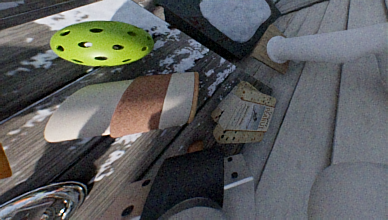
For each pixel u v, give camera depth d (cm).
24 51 11.6
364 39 17.6
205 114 21.7
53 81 12.4
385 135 17.2
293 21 74.9
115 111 10.0
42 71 12.1
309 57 25.4
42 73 12.1
